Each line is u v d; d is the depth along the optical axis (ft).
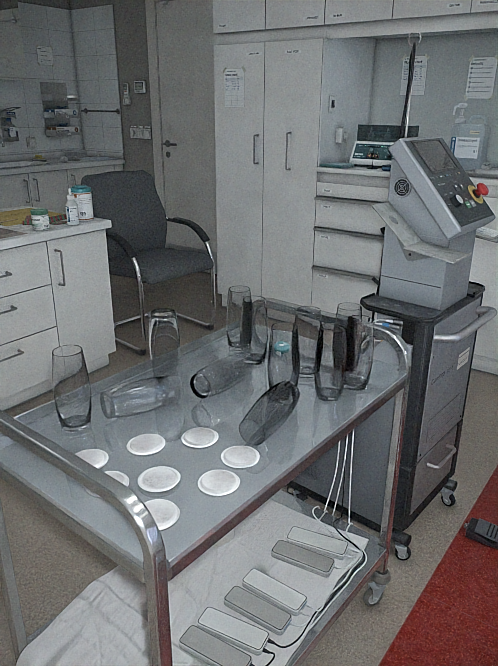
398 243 5.201
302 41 10.019
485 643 4.954
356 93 11.093
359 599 5.386
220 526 2.846
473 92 10.508
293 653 4.078
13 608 3.921
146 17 14.359
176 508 2.909
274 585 4.563
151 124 15.393
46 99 15.661
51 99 15.541
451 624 5.133
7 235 7.967
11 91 15.027
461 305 5.361
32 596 5.392
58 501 2.966
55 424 3.678
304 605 4.417
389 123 11.585
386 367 4.516
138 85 15.152
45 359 8.759
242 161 11.497
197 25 13.620
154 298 13.714
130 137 15.987
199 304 13.324
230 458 3.297
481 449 7.761
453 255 4.719
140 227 11.196
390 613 5.240
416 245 4.882
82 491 3.043
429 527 6.315
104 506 2.931
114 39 15.238
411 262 5.168
